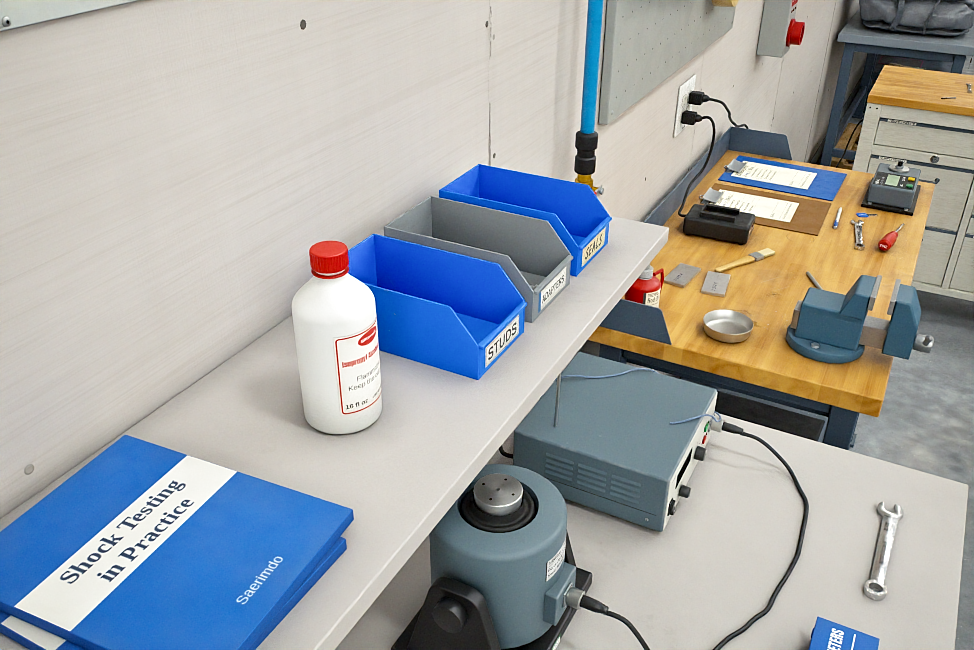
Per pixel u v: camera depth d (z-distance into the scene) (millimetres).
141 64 726
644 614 1192
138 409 817
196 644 576
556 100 1518
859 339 1707
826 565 1269
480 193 1203
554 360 908
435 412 831
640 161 2047
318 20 911
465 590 1020
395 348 911
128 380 798
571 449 1322
